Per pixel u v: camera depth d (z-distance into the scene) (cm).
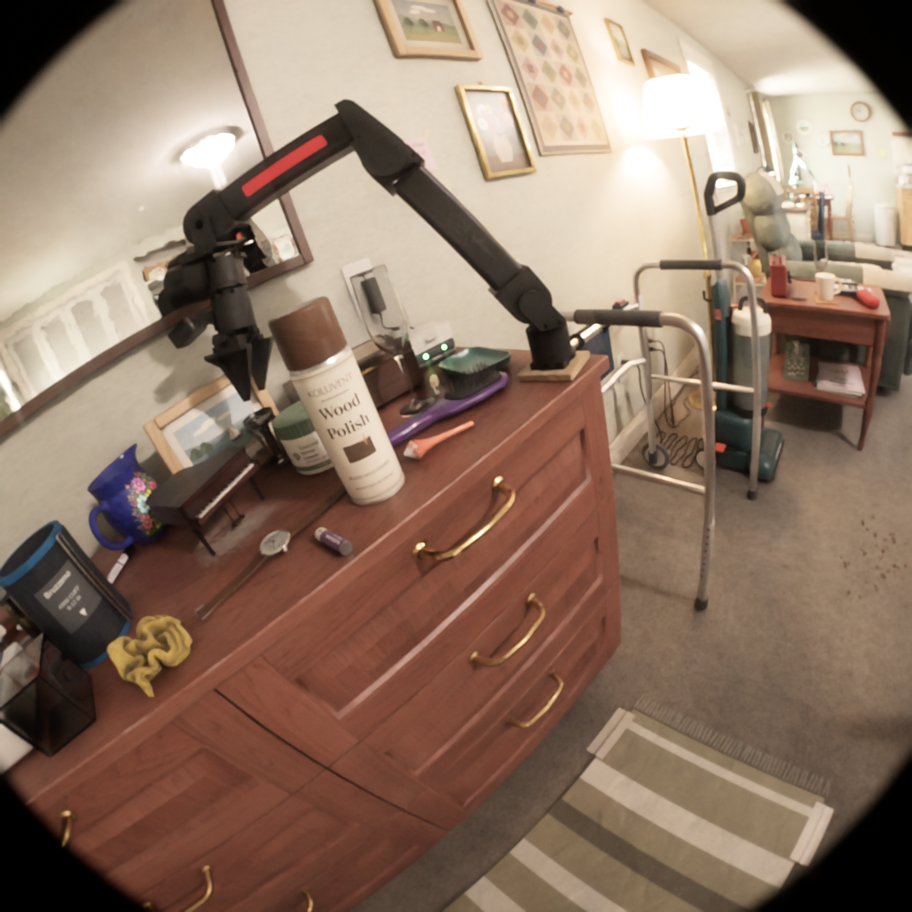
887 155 283.0
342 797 44.6
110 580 45.1
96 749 22.7
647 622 107.1
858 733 53.5
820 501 114.0
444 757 57.7
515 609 59.5
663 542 129.5
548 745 86.3
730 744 68.7
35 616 27.9
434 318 96.6
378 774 48.2
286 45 56.3
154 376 60.5
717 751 68.4
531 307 52.1
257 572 40.1
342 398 39.0
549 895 53.4
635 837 59.2
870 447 120.9
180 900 29.0
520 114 99.4
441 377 71.8
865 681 62.0
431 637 49.4
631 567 125.9
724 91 236.5
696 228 200.0
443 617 50.6
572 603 72.5
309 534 43.4
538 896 53.8
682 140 128.0
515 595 58.6
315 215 72.5
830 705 63.0
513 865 61.6
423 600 46.8
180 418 54.9
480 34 83.2
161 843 27.7
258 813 36.0
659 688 89.0
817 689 68.1
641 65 139.8
